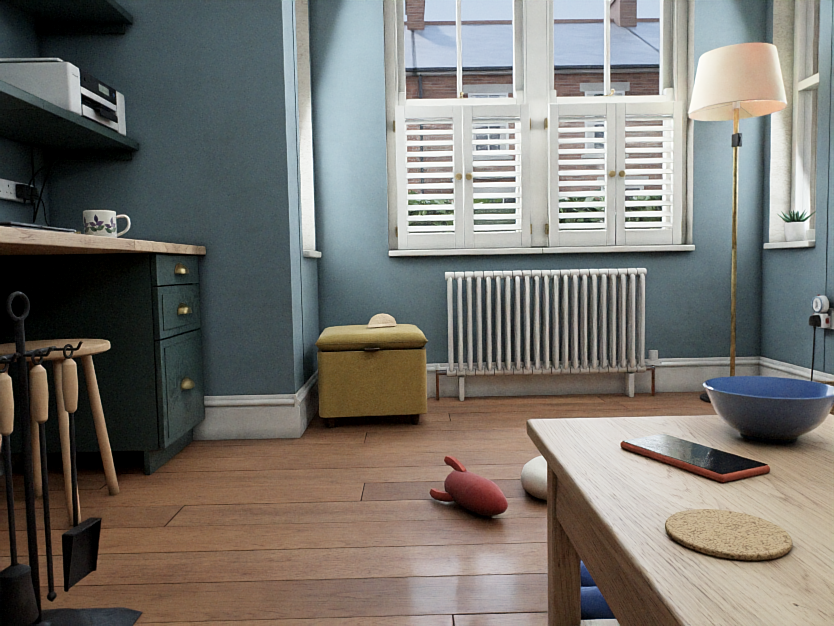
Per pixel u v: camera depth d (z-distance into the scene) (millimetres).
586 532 753
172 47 2427
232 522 1687
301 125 3101
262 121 2450
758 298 3253
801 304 2923
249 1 2420
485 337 3245
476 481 1697
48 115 1879
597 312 3245
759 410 783
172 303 2170
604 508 608
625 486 667
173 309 2178
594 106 3191
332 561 1450
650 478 690
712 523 553
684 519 563
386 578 1365
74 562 1198
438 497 1785
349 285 3216
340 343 2600
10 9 2246
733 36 3163
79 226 2466
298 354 2619
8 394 1025
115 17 2349
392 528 1626
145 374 2068
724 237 3229
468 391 3244
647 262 3232
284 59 2447
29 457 1119
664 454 741
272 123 2452
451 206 3225
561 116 3210
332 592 1311
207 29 2424
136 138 2447
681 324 3256
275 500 1839
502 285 3228
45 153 2426
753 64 2769
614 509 605
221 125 2449
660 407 2920
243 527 1651
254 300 2496
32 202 2276
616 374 3250
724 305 3253
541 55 3226
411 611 1233
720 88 2814
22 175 2296
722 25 3159
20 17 2303
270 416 2510
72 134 2142
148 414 2077
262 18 2425
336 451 2319
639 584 490
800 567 484
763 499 623
